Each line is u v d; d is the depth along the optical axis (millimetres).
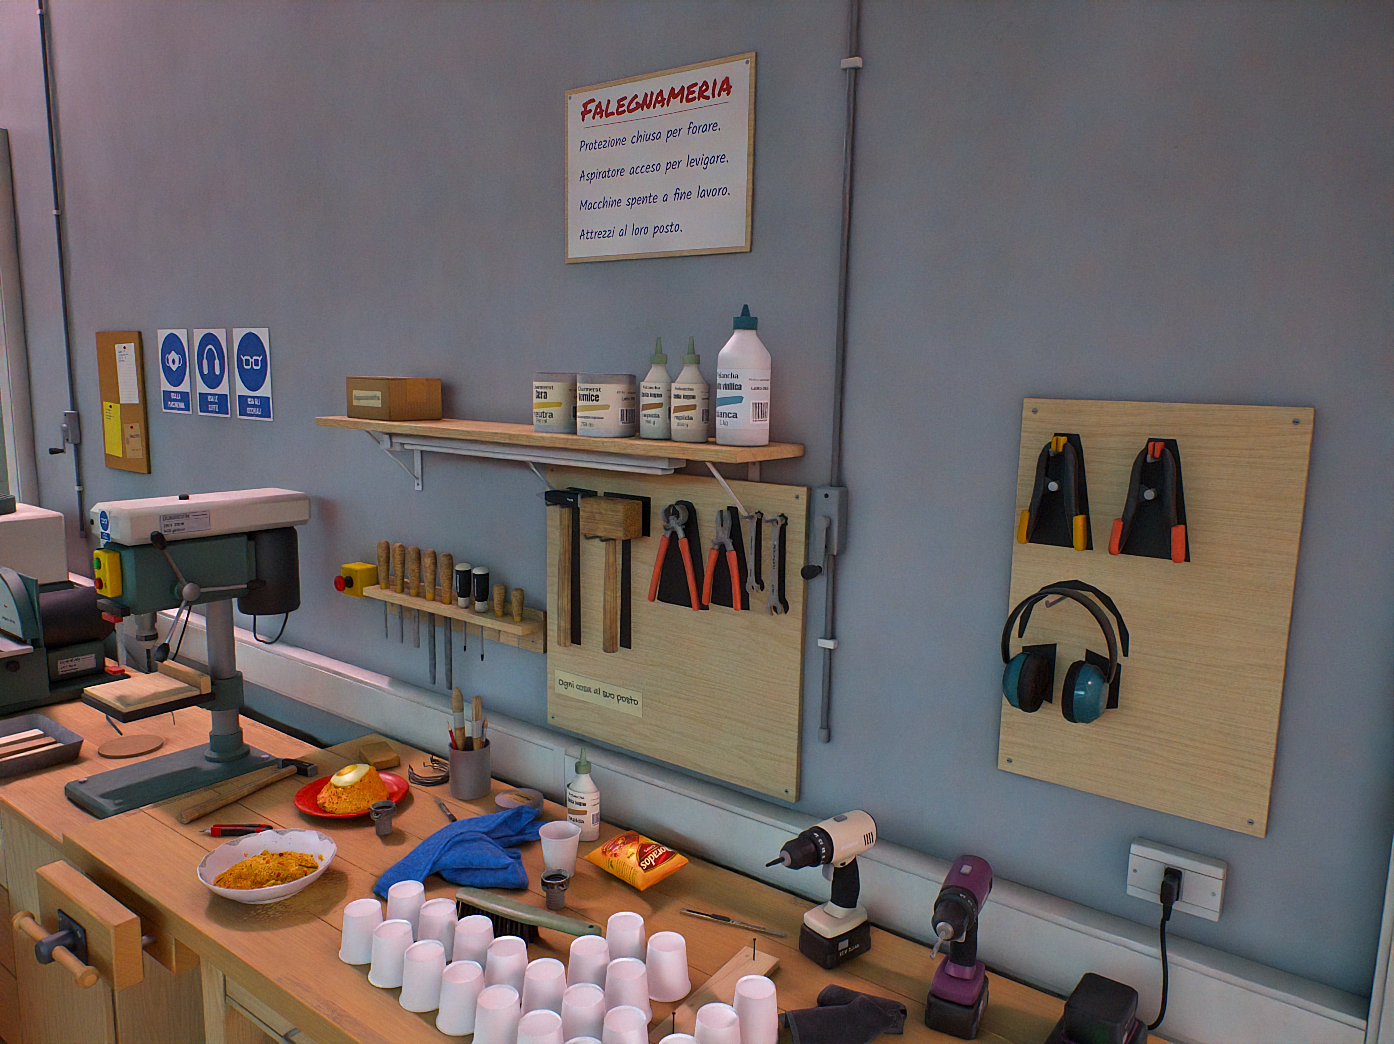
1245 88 1236
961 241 1475
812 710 1730
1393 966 1194
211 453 2892
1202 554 1311
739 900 1680
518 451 1881
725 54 1685
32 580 2745
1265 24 1215
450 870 1730
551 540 2053
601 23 1839
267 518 2345
